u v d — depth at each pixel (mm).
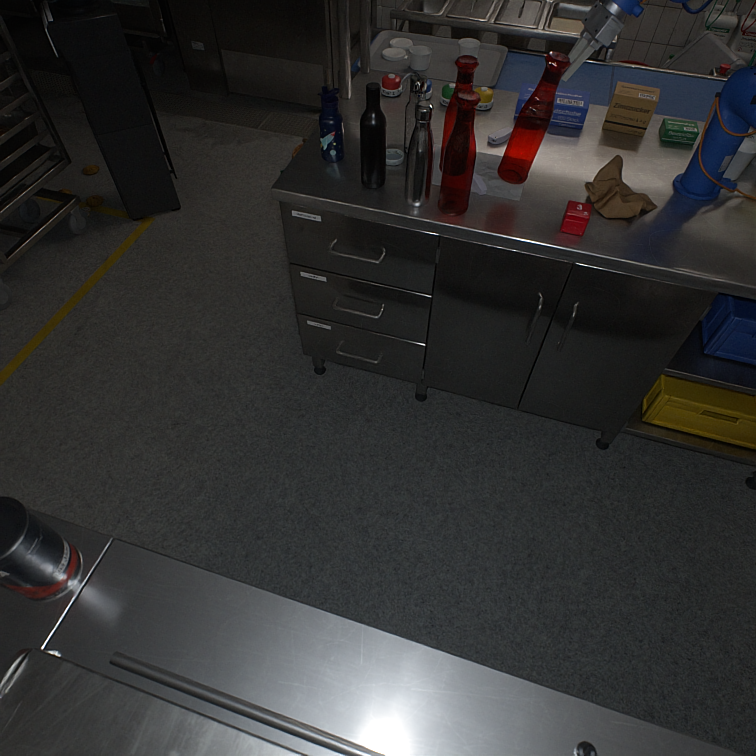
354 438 2057
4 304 2420
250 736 677
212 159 3204
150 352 2300
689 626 1666
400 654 795
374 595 1709
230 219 2859
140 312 2441
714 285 1315
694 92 1964
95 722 683
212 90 3672
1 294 2388
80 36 2163
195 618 821
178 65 3948
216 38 3385
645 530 1851
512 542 1819
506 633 1647
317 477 1956
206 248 2714
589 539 1829
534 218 1433
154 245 2723
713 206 1476
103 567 866
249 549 1793
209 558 1773
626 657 1611
